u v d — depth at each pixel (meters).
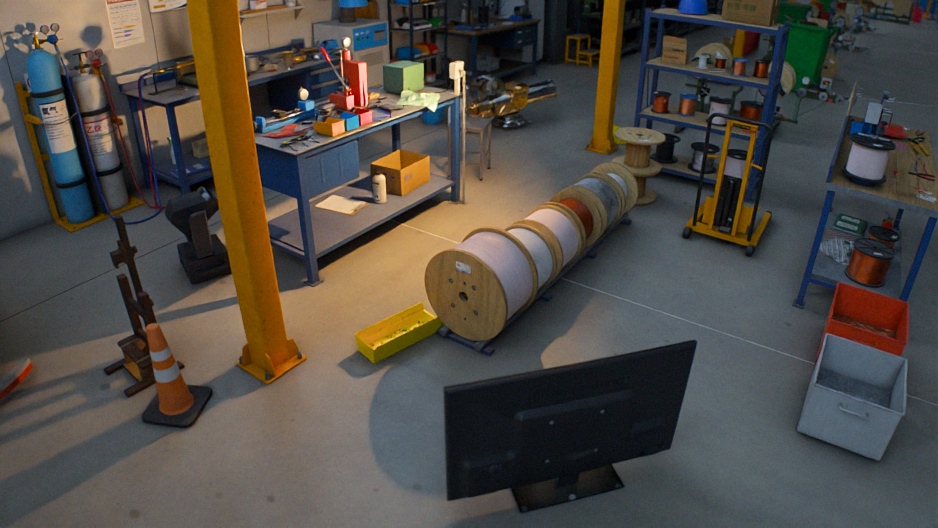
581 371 2.102
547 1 9.307
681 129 6.571
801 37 8.164
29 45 3.903
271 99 5.774
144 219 4.412
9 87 3.870
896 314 3.060
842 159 3.504
